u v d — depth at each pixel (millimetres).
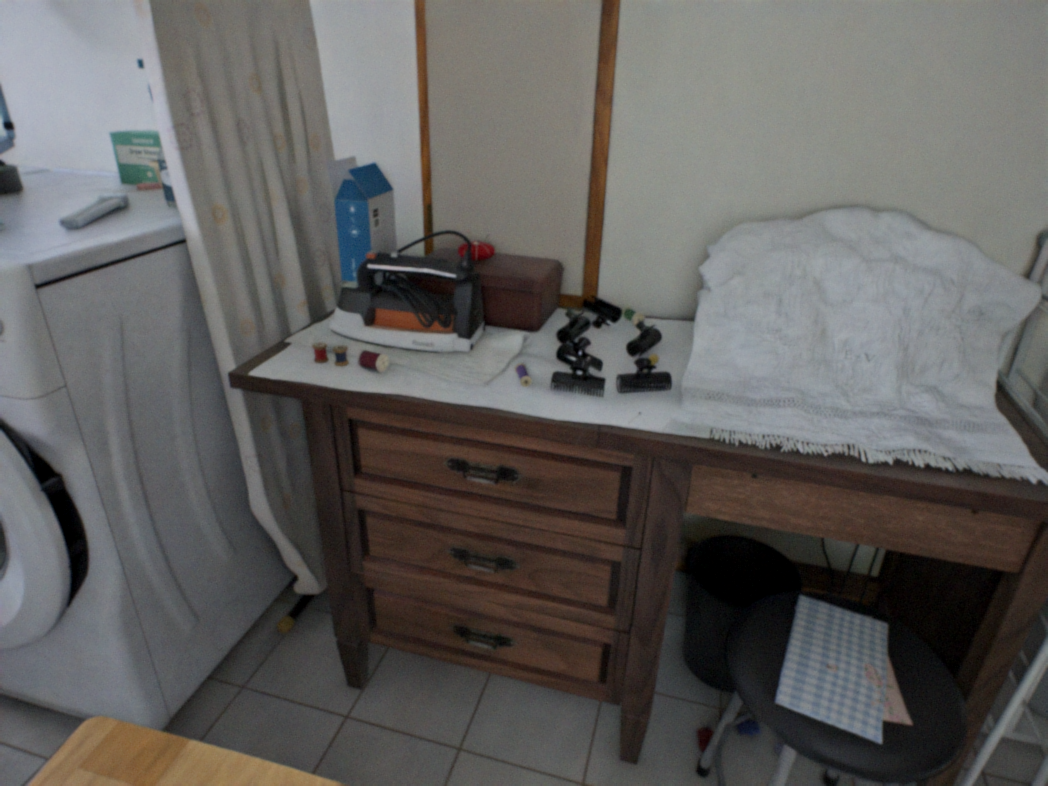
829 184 1333
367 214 1318
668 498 1023
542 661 1253
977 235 1300
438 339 1200
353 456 1169
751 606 1094
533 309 1307
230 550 1455
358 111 1532
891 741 873
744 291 1120
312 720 1385
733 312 1135
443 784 1270
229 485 1426
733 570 1562
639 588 1113
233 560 1477
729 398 1071
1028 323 1311
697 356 1172
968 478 894
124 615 1193
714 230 1430
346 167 1367
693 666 1502
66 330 1003
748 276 1108
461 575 1227
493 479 1102
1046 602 1234
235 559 1483
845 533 982
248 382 1129
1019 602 938
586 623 1185
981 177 1258
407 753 1325
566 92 1361
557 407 1043
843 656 987
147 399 1174
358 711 1407
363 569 1279
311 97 1416
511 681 1485
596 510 1072
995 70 1185
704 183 1395
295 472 1486
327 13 1458
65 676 1275
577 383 1065
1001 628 963
